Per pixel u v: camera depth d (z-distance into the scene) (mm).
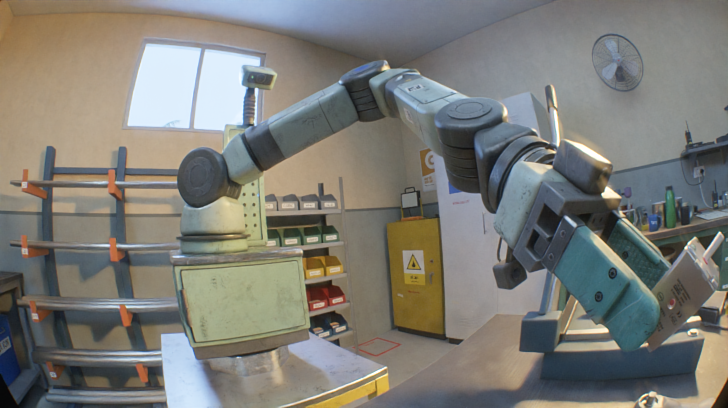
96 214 1210
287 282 507
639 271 109
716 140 673
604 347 246
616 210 142
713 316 132
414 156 3168
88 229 1146
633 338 65
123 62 1379
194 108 1847
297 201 2001
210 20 1907
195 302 388
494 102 247
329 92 505
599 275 94
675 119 1040
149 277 1429
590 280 100
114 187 1036
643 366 175
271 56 2312
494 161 201
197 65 1882
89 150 1198
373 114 525
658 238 860
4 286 408
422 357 2020
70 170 1049
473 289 2045
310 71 2580
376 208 2881
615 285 83
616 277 83
